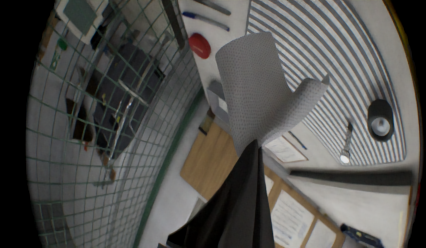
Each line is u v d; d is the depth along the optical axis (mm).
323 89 69
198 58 449
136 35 973
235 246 55
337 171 346
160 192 887
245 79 109
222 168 885
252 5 164
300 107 79
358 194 217
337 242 777
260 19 179
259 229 72
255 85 113
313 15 109
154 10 353
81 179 901
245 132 114
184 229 102
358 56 86
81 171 912
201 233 99
